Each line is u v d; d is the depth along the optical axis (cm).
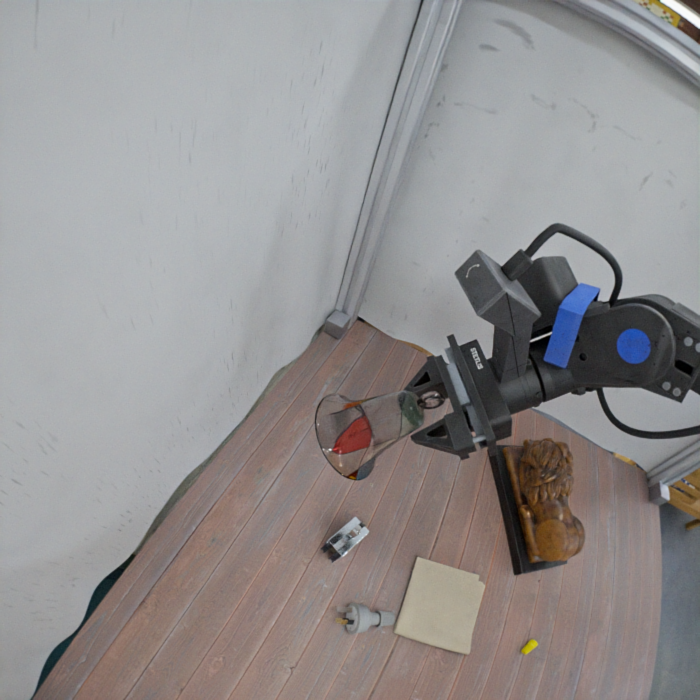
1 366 11.4
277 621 30.5
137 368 22.3
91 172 11.7
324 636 30.4
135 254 17.0
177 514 35.9
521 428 59.0
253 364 42.8
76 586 22.7
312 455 46.3
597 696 25.0
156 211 16.6
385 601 34.6
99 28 7.1
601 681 26.9
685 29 166.0
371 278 62.3
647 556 43.3
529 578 39.2
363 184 44.7
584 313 19.9
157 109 12.6
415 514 43.5
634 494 53.2
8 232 9.3
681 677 66.7
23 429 13.7
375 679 27.5
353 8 19.3
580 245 41.3
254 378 45.4
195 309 25.1
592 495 51.4
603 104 27.8
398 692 26.6
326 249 45.6
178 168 16.3
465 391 26.0
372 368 60.6
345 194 42.5
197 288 24.1
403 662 29.4
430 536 41.7
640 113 26.0
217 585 31.6
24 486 14.2
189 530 35.0
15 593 14.0
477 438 24.0
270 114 21.1
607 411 22.5
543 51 27.1
